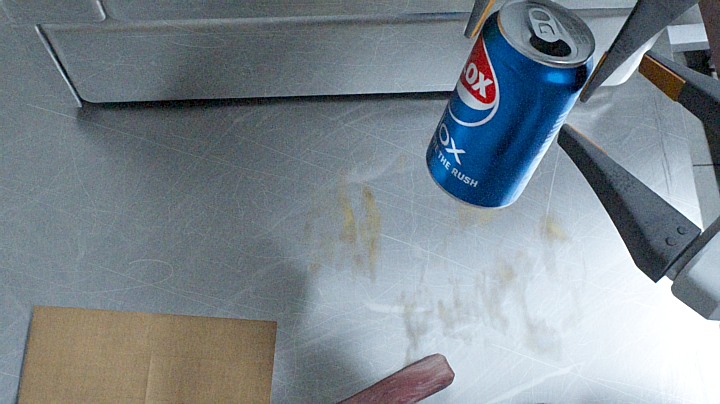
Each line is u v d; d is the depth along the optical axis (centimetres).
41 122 74.0
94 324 68.8
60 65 66.7
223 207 72.6
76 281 70.2
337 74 70.1
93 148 73.6
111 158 73.4
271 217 72.6
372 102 76.1
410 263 72.0
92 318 69.0
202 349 68.7
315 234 72.3
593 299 71.9
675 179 75.4
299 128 75.1
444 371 67.2
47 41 63.4
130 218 71.9
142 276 70.6
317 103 75.8
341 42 65.3
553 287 72.0
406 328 70.4
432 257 72.3
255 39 64.1
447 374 67.2
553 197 74.4
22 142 73.4
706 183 172.9
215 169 73.6
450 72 71.0
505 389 69.4
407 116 75.9
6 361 68.1
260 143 74.5
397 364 69.5
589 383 69.9
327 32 63.8
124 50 64.5
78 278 70.3
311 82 71.2
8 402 67.2
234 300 70.4
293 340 69.7
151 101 75.1
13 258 70.5
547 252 72.9
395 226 72.9
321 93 73.2
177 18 60.8
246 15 61.0
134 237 71.5
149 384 67.7
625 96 77.5
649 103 77.5
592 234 73.6
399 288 71.4
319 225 72.6
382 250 72.2
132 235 71.5
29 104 74.4
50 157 73.1
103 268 70.6
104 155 73.4
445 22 63.6
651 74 49.8
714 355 71.1
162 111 74.9
